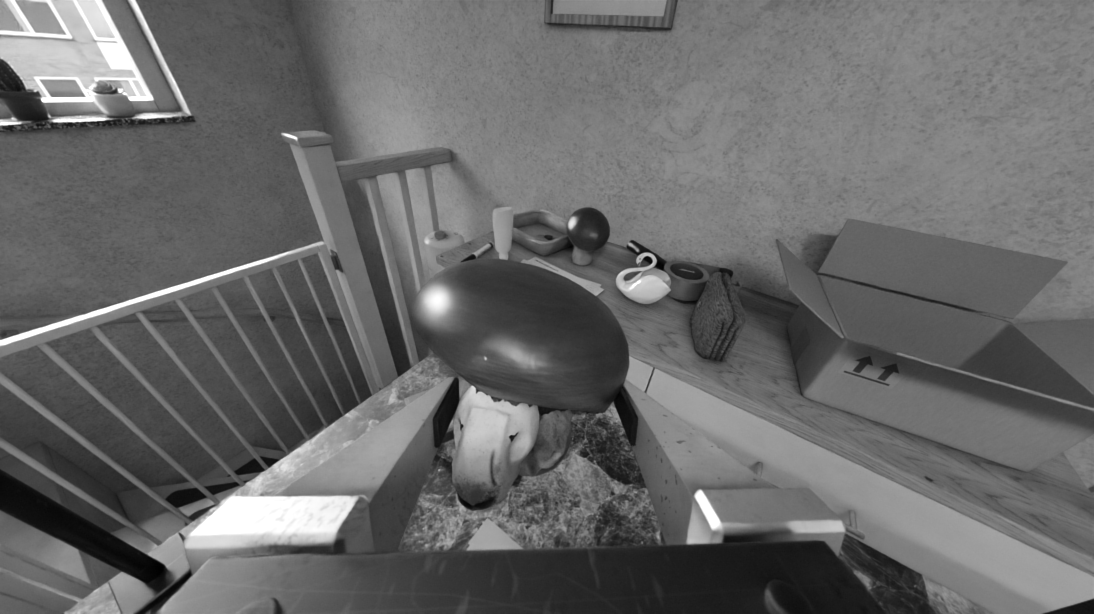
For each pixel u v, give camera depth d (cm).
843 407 53.8
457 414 14.0
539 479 50.6
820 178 67.6
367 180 100.6
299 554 5.8
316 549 6.4
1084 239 53.0
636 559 5.8
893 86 56.8
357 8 113.9
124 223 118.6
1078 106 48.0
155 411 145.1
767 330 70.7
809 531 7.0
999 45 49.3
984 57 50.5
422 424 11.2
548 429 16.8
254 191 145.9
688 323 70.4
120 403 134.8
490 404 13.4
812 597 5.3
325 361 204.5
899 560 52.9
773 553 6.0
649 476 11.3
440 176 129.4
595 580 5.4
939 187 59.2
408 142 130.6
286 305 174.1
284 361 183.8
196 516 121.8
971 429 47.5
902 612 40.9
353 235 100.6
